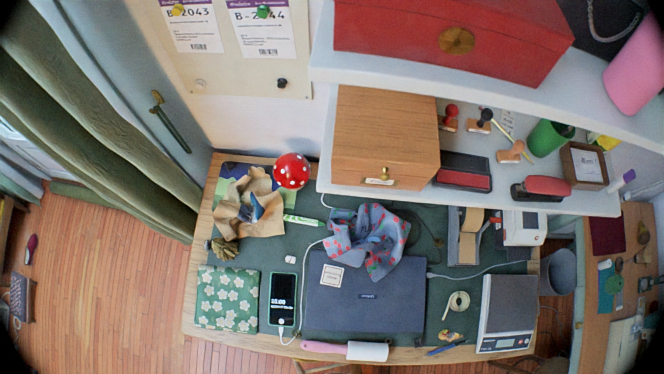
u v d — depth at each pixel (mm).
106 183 580
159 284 1520
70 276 1483
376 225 879
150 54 595
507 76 263
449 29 228
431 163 440
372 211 905
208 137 944
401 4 215
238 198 891
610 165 566
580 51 302
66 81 352
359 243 888
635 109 246
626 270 830
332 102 599
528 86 268
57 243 1555
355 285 825
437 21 225
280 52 577
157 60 614
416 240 893
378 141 451
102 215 1649
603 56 292
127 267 1542
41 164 1518
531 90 268
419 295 815
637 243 869
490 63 254
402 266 845
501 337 753
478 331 790
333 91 608
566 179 538
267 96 716
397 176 484
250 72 639
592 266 848
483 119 538
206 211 916
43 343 1264
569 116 266
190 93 721
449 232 886
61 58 326
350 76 273
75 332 1345
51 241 1556
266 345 778
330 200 936
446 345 779
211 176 958
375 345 747
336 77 276
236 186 879
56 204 1657
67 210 1647
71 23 470
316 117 791
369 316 794
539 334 1421
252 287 824
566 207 526
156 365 1340
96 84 671
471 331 792
